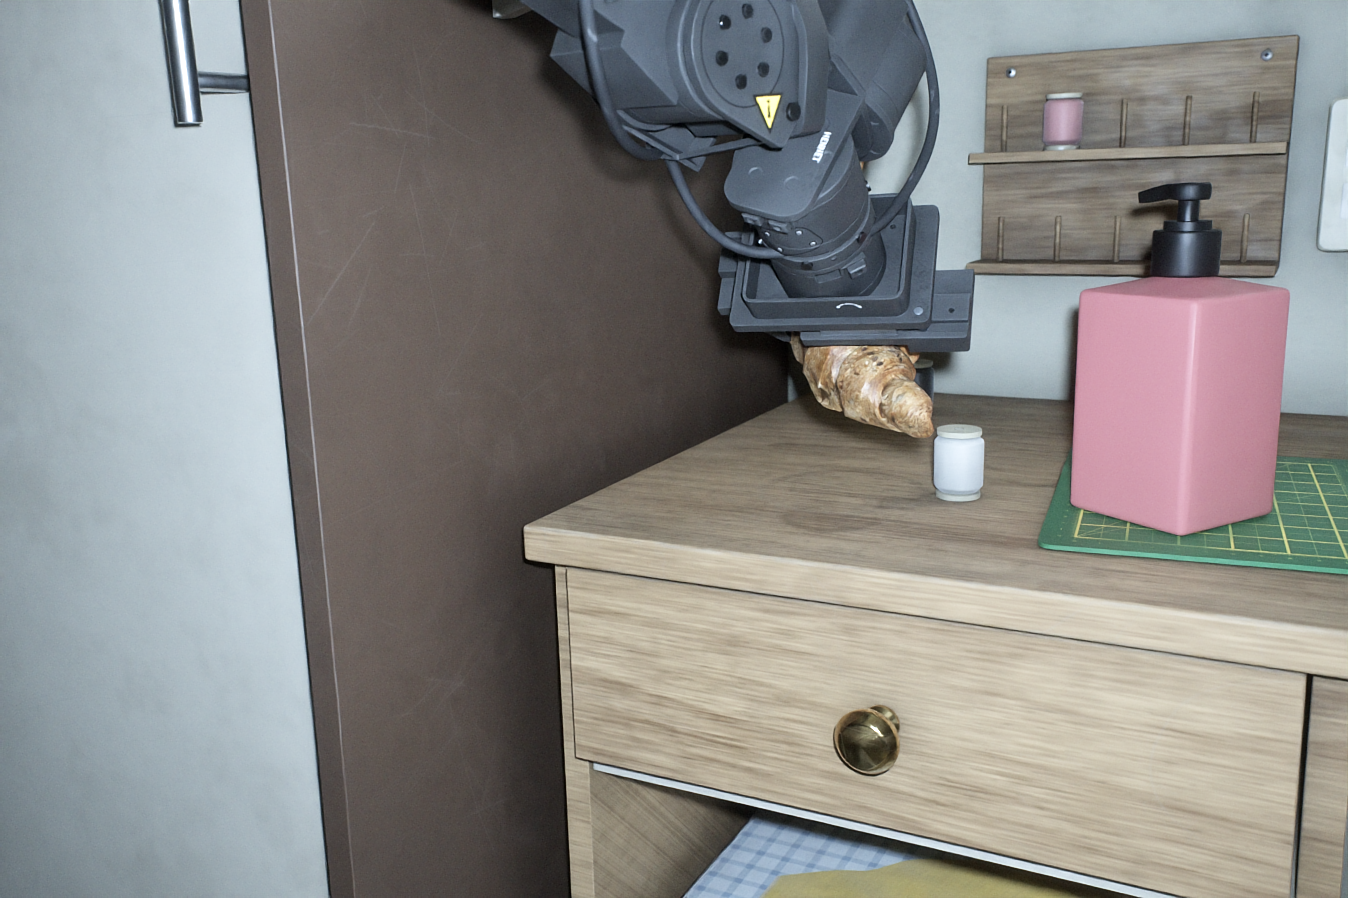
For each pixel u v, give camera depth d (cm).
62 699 82.5
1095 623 59.0
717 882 89.8
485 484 76.0
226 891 78.8
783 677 68.3
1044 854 63.5
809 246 59.5
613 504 77.5
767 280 67.2
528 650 81.7
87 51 68.9
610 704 74.2
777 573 66.3
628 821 83.6
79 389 75.3
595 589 72.9
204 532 72.9
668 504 77.1
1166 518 66.9
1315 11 92.5
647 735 73.4
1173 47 96.0
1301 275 96.5
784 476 83.1
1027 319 106.6
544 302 80.1
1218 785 58.7
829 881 89.5
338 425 64.2
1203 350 64.4
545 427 81.4
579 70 52.8
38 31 70.3
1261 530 67.5
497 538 77.5
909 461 86.1
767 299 64.6
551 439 82.1
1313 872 59.4
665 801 88.4
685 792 91.2
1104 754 60.9
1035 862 66.3
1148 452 67.3
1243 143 91.1
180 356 70.7
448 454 72.5
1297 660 55.3
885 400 65.5
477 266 73.6
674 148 59.2
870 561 65.1
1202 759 58.8
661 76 50.9
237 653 73.8
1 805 88.2
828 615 66.2
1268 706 56.9
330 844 68.4
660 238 93.2
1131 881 61.7
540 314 79.8
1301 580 60.6
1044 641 61.1
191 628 75.2
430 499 71.4
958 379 110.4
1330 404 97.4
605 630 73.2
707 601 69.6
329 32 61.6
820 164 56.4
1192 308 63.8
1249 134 94.8
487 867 79.5
